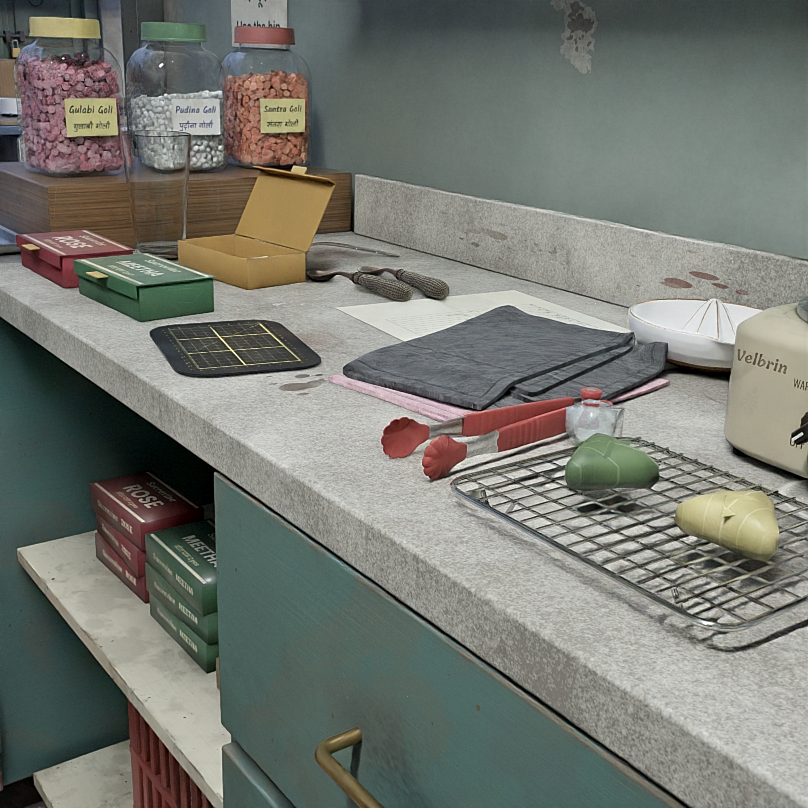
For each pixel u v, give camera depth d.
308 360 0.960
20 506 1.472
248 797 0.872
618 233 1.202
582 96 1.262
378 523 0.644
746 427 0.744
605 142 1.244
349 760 0.718
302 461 0.736
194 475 1.619
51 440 1.472
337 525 0.678
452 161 1.477
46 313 1.113
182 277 1.117
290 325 1.094
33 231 1.453
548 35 1.291
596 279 1.241
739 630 0.509
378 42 1.572
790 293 1.035
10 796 1.632
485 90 1.398
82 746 1.635
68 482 1.504
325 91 1.709
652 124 1.184
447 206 1.444
